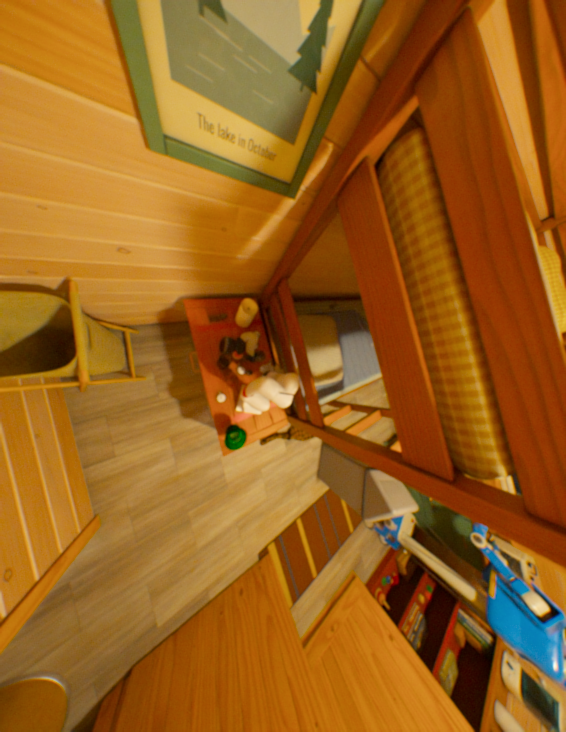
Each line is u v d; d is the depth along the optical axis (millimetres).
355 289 1658
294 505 1611
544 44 334
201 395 1349
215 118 347
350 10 272
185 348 1337
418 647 1513
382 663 1259
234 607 1138
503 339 293
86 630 926
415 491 2105
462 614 1555
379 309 477
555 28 206
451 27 269
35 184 382
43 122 306
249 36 272
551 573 1566
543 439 280
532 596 1092
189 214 535
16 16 223
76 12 230
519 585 1148
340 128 421
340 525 1835
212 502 1290
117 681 955
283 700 783
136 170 401
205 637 1033
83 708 888
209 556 1237
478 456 404
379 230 431
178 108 323
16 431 721
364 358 1654
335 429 849
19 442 722
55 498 807
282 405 651
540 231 1201
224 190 492
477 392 387
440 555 2180
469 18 254
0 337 643
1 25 226
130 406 1134
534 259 251
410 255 431
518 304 272
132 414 1133
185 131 354
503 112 433
